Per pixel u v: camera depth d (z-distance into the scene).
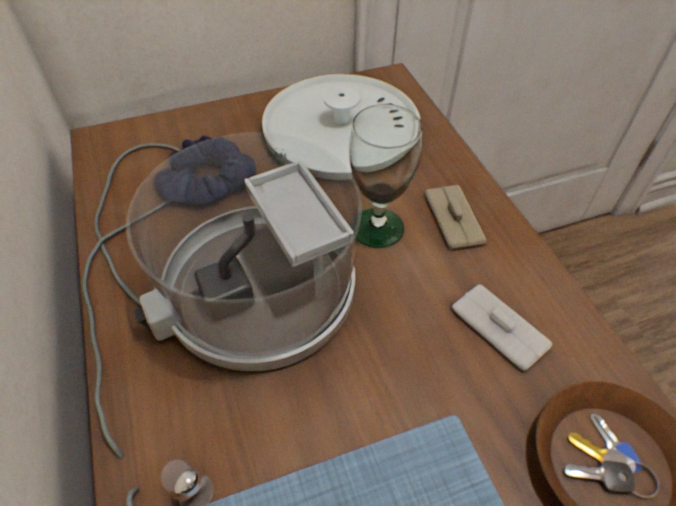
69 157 0.790
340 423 0.445
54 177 0.673
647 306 1.472
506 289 0.531
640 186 1.594
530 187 1.438
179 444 0.434
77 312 0.610
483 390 0.463
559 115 1.251
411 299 0.523
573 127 1.302
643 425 0.436
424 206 0.603
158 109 0.879
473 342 0.493
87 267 0.542
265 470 0.421
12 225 0.482
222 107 0.719
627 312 1.460
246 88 0.906
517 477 0.418
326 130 0.664
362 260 0.554
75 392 0.527
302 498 0.406
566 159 1.392
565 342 0.493
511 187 1.411
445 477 0.416
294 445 0.433
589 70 1.172
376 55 0.933
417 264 0.551
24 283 0.472
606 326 0.504
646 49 1.185
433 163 0.649
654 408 0.431
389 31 0.907
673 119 1.396
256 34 0.841
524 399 0.458
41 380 0.450
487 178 0.632
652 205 1.680
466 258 0.556
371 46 0.912
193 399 0.458
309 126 0.672
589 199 1.577
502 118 1.191
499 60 1.062
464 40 0.999
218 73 0.868
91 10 0.734
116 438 0.437
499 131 1.220
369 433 0.440
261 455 0.428
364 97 0.714
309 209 0.478
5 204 0.479
